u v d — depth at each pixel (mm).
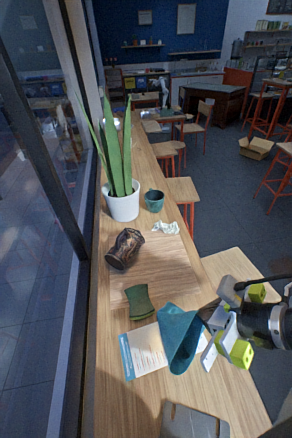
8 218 2472
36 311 1584
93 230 1413
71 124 5296
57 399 741
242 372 439
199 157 3501
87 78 2003
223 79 5334
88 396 730
